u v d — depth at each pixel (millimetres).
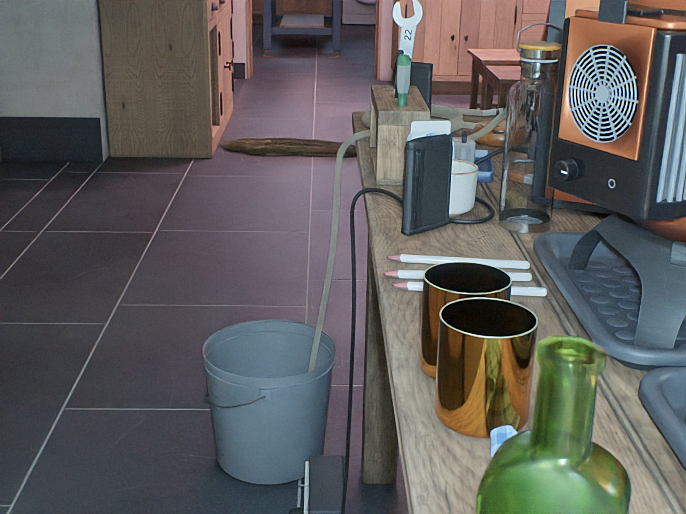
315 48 8505
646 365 864
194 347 2631
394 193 1374
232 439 1978
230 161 4600
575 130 870
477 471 709
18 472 2034
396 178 1452
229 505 1933
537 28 6228
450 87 6407
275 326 2158
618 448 743
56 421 2241
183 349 2618
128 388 2399
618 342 859
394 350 903
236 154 4735
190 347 2631
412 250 1173
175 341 2666
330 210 3871
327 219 3753
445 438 753
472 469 711
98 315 2828
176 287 3048
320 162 4611
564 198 1321
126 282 3082
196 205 3902
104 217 3729
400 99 1449
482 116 1967
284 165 4545
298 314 2860
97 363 2528
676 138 800
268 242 3479
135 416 2267
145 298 2958
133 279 3108
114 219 3707
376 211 1325
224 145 4842
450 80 6340
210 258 3309
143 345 2638
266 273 3180
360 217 3785
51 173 4336
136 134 4609
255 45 8629
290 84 6696
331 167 4524
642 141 803
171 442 2159
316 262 3288
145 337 2687
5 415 2261
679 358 840
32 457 2090
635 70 796
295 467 2003
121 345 2635
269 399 1897
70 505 1924
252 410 1922
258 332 2159
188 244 3444
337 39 8349
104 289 3022
